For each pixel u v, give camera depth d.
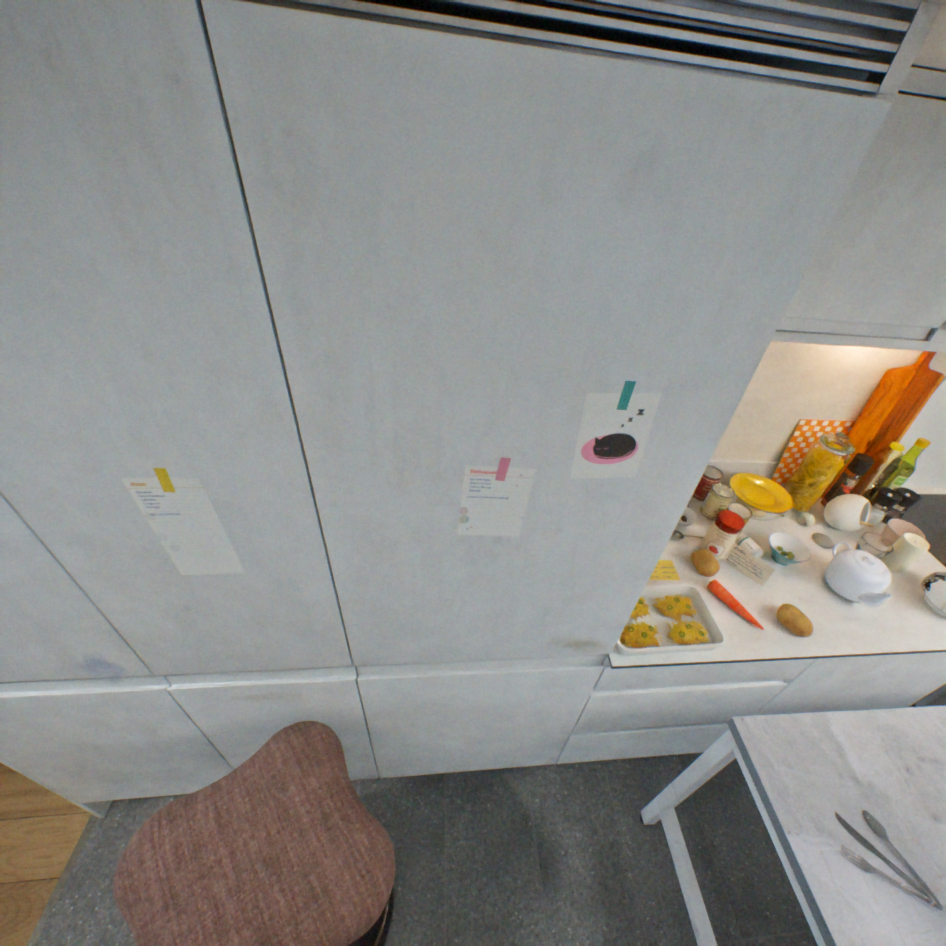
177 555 0.692
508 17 0.543
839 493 1.545
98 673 0.884
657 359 0.554
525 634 0.951
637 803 1.600
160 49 0.339
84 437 0.545
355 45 0.348
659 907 1.390
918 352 1.365
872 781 0.992
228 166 0.389
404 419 0.574
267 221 0.418
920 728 1.098
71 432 0.539
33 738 1.032
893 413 1.459
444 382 0.545
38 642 0.800
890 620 1.237
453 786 1.583
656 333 0.532
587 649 1.021
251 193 0.403
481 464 0.635
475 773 1.621
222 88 0.357
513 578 0.818
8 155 0.370
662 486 0.701
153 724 1.047
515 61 0.364
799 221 0.466
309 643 0.890
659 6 0.352
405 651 0.947
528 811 1.549
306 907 0.790
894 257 0.797
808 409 1.467
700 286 0.500
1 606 0.728
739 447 1.545
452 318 0.495
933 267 0.816
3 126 0.358
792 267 0.496
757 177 0.435
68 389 0.504
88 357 0.483
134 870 0.814
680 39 0.366
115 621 0.783
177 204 0.403
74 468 0.572
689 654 1.093
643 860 1.476
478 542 0.744
